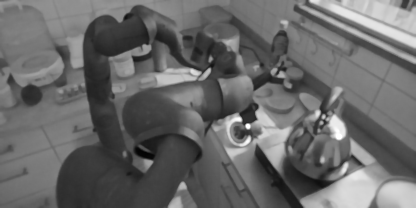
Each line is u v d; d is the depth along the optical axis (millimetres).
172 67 1432
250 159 925
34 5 1372
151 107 365
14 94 1265
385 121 937
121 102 1237
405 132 877
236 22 1818
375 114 968
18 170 1237
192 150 359
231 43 1345
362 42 929
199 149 364
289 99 1139
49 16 1428
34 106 1188
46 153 1253
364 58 957
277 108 1101
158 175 315
